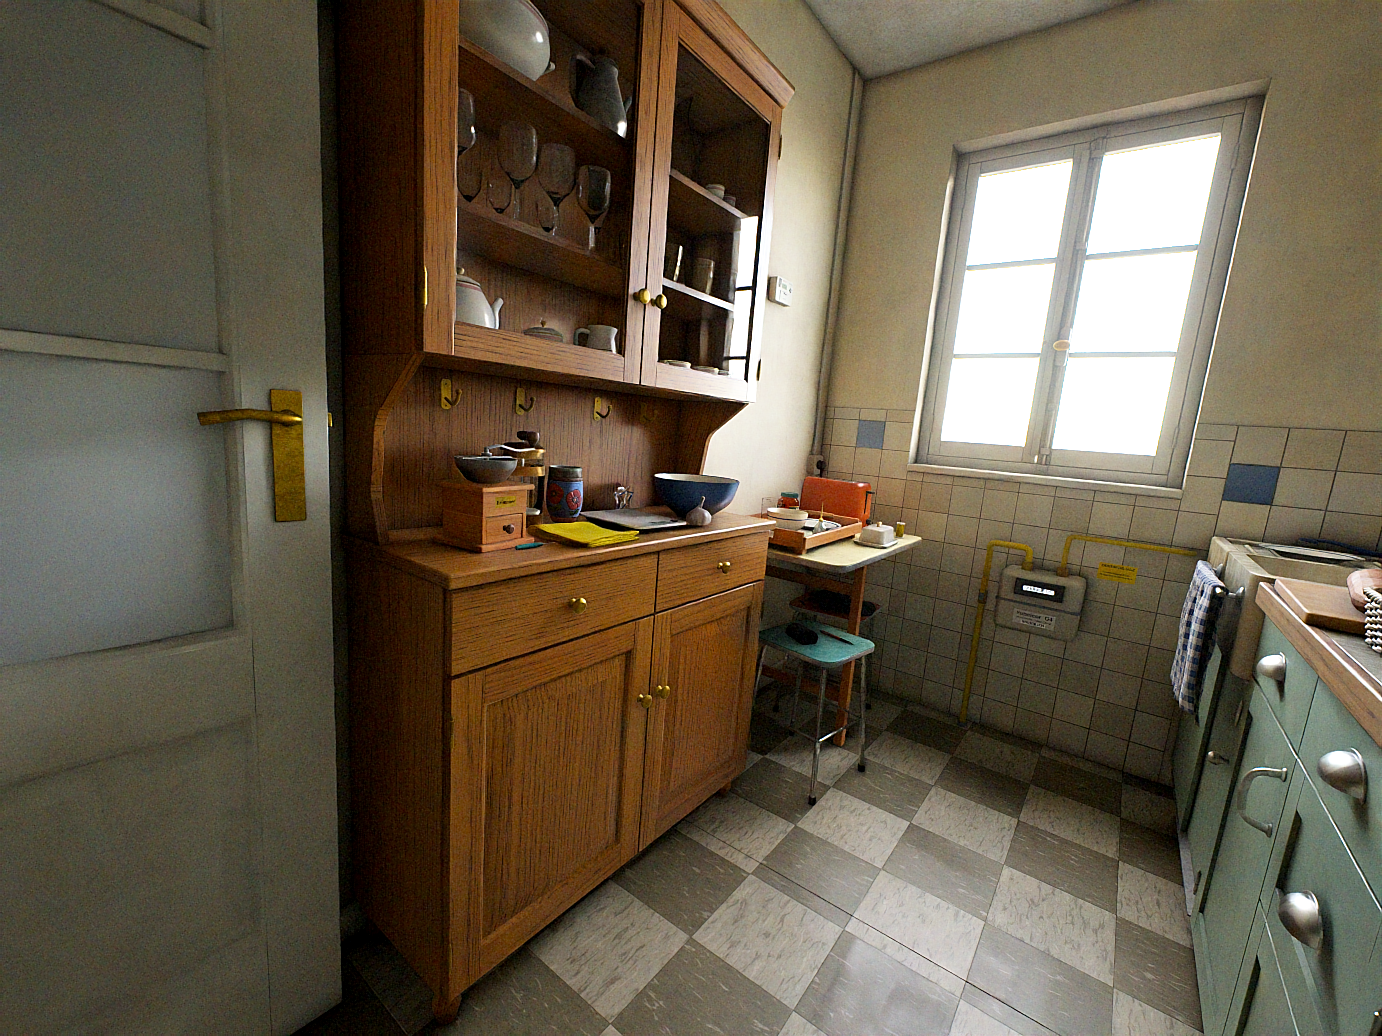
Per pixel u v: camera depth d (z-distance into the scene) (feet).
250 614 2.868
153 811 2.707
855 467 8.570
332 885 3.398
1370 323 5.490
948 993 3.947
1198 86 6.055
